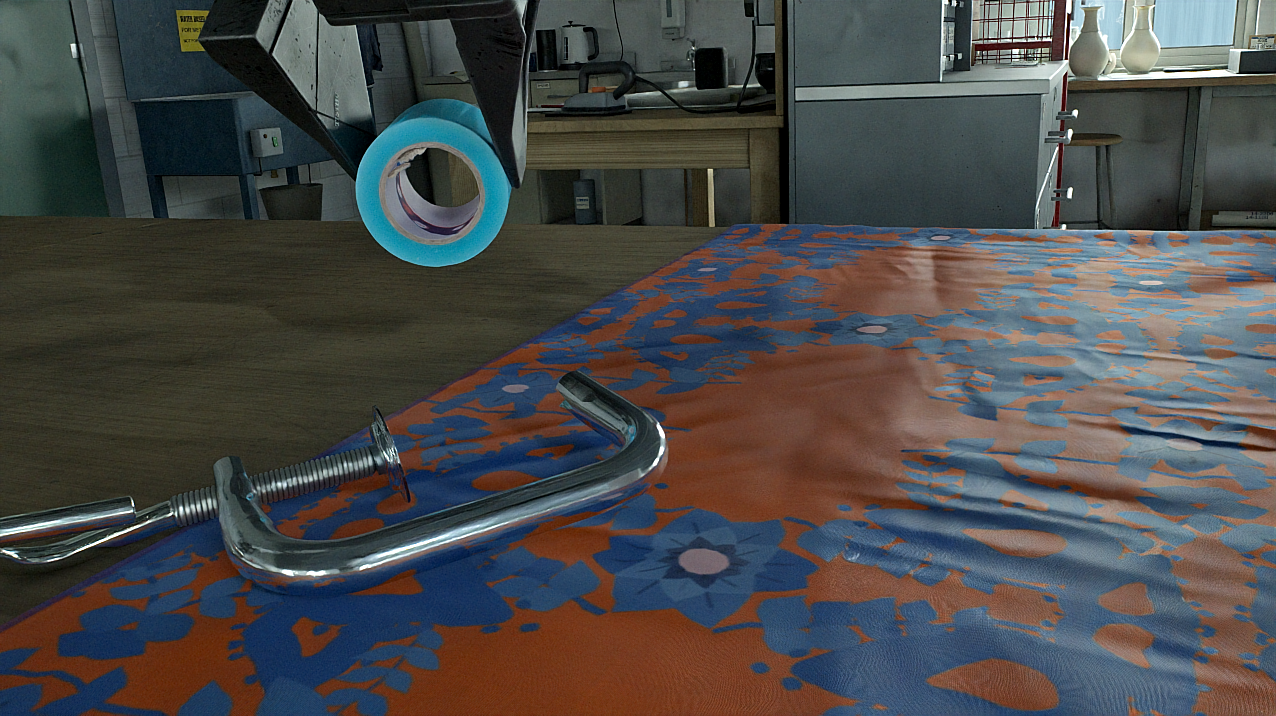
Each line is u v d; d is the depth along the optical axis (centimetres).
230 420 35.8
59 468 32.2
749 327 44.0
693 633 21.2
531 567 24.2
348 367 41.5
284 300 54.1
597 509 25.1
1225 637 20.1
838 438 31.2
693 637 21.0
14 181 377.3
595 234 69.2
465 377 39.0
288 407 36.9
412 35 577.8
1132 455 29.0
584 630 21.5
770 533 25.3
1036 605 21.6
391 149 36.6
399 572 23.1
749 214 562.8
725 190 564.2
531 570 24.1
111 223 85.9
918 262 55.3
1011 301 46.3
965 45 227.0
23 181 380.5
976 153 179.3
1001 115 176.3
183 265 65.4
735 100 237.5
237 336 47.2
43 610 23.4
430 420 34.5
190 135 407.0
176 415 36.6
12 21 372.9
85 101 401.8
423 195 609.5
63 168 395.0
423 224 39.4
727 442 31.3
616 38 563.7
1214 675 19.0
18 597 24.2
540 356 41.2
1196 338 39.5
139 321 51.0
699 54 304.0
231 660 21.0
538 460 30.6
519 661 20.5
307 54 35.4
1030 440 30.4
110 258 69.2
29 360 44.9
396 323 48.1
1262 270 49.7
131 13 410.2
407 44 581.2
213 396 38.6
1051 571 22.9
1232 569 22.6
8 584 24.9
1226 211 442.7
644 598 22.6
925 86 179.5
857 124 185.4
